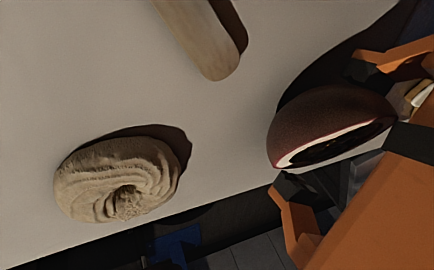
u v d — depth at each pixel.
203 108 0.123
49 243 0.150
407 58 0.103
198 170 0.156
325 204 2.833
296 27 0.112
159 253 2.137
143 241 1.320
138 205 0.134
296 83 0.136
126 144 0.112
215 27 0.090
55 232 0.145
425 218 0.076
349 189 0.620
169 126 0.123
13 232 0.132
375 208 0.087
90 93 0.097
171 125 0.123
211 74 0.102
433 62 0.094
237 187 0.189
